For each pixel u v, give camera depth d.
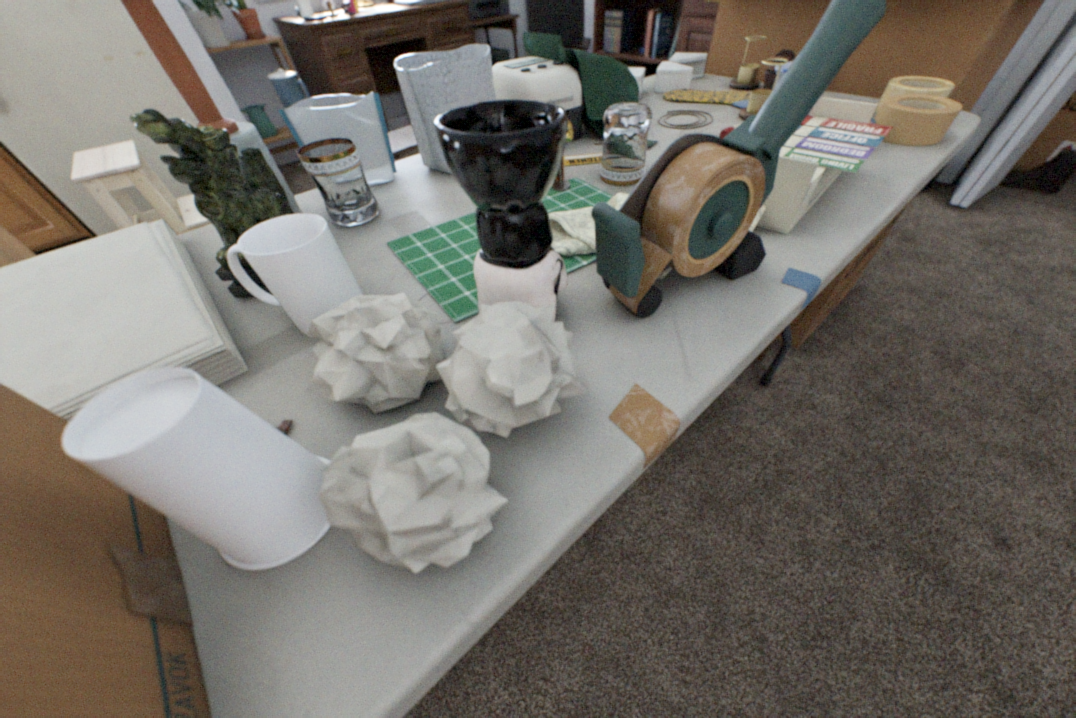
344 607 0.242
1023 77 1.800
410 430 0.229
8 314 0.407
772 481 1.074
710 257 0.396
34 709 0.143
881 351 1.369
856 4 0.294
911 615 0.854
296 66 2.592
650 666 0.818
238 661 0.226
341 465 0.227
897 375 1.295
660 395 0.339
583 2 2.643
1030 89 1.720
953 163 2.109
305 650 0.228
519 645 0.855
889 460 1.104
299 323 0.404
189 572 0.260
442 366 0.291
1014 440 1.118
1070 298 1.503
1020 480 1.042
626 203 0.356
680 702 0.778
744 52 1.020
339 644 0.229
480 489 0.236
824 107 0.594
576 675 0.814
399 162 0.733
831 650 0.821
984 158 1.816
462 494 0.226
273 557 0.257
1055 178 1.990
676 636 0.853
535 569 0.260
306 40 2.277
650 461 0.325
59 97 1.643
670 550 0.973
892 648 0.818
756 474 1.088
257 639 0.233
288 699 0.214
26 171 1.804
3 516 0.179
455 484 0.221
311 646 0.229
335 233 0.562
